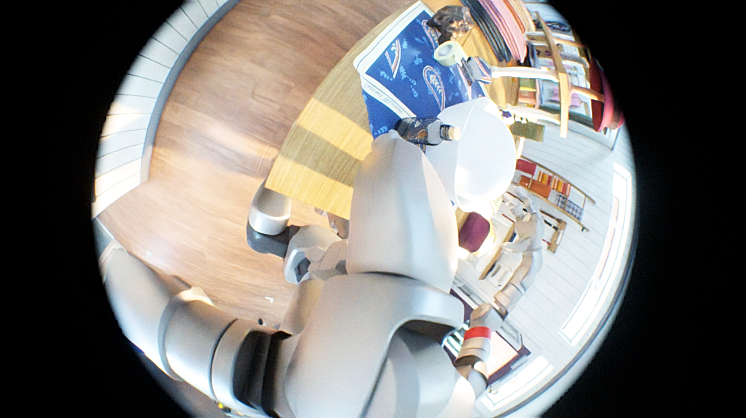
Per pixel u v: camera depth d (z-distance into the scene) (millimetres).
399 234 51
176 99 293
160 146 337
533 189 1129
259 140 715
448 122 204
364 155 219
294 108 728
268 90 611
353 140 203
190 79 294
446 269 56
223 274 876
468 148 190
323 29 531
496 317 208
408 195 56
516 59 177
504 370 595
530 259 222
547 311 617
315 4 385
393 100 199
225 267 870
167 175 439
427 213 56
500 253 1261
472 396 56
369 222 59
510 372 505
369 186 67
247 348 52
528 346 568
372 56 156
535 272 204
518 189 228
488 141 170
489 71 167
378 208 58
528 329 702
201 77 340
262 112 655
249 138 681
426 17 135
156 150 321
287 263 257
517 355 608
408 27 142
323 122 176
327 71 697
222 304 946
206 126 509
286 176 184
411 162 69
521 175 1287
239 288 988
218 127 556
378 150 86
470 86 244
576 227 622
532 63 216
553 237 877
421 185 63
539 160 1189
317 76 691
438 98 228
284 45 504
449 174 215
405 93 201
